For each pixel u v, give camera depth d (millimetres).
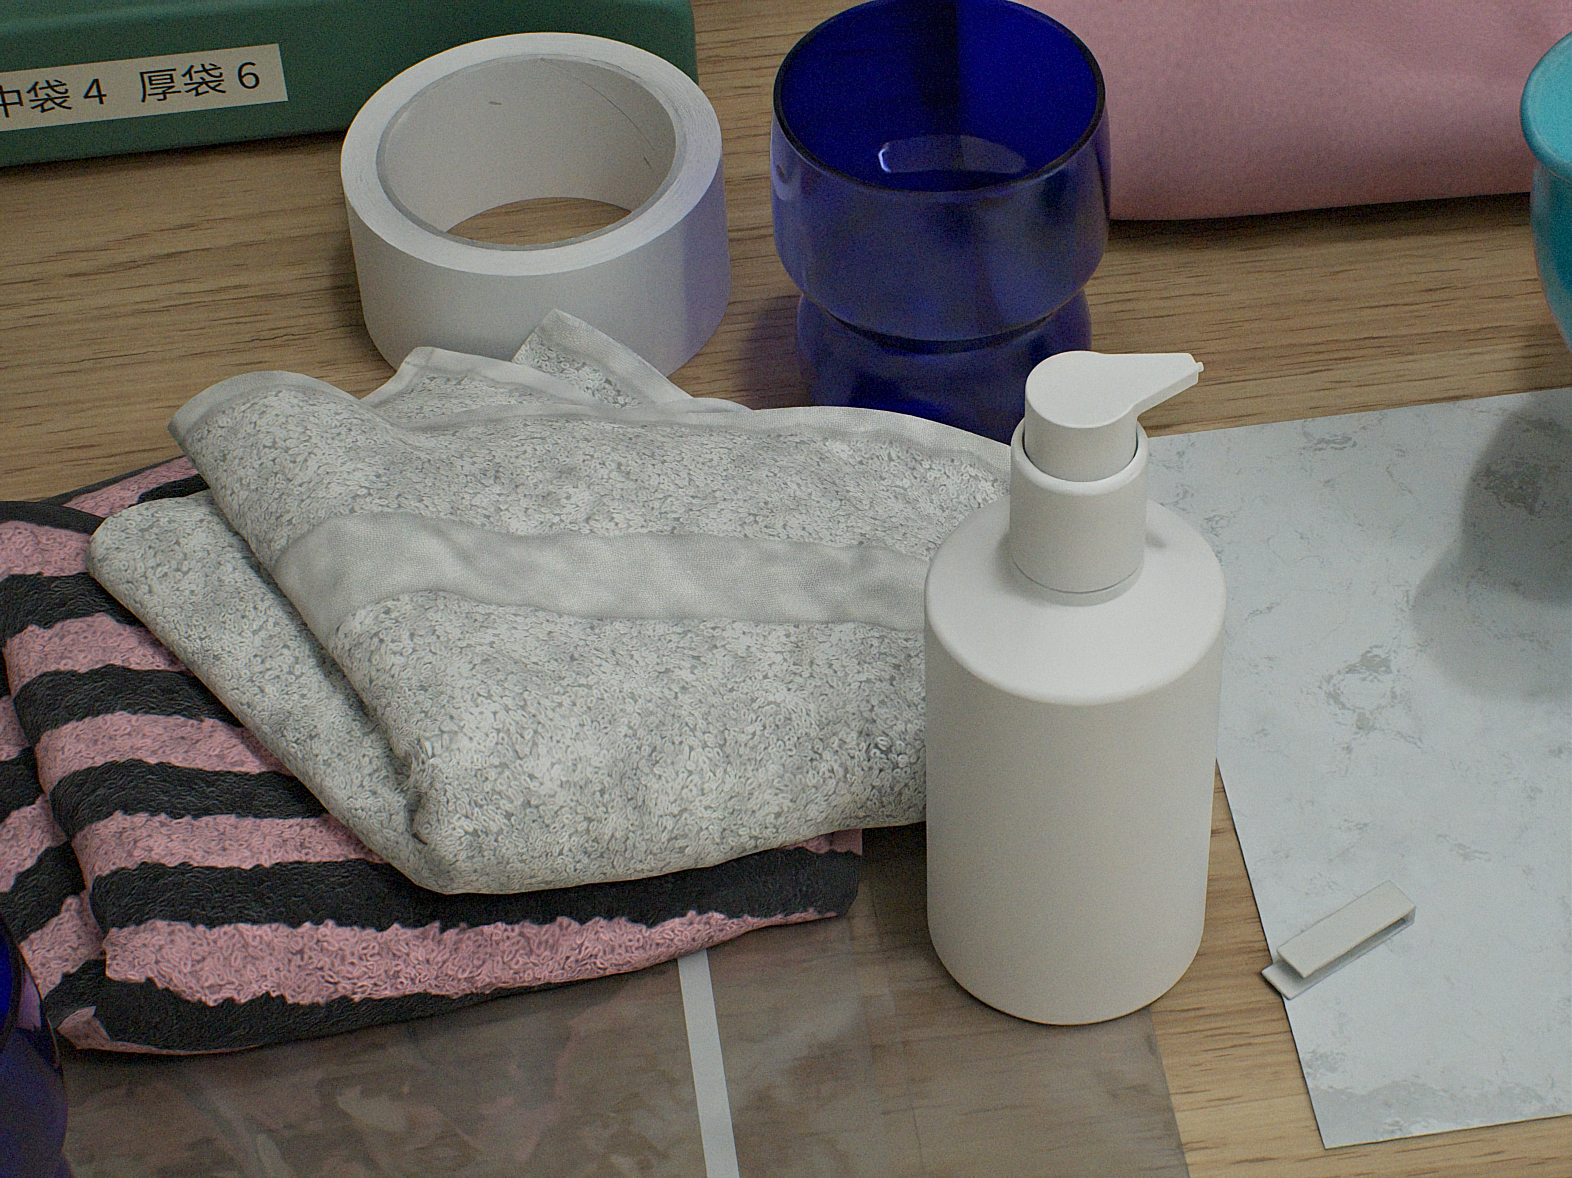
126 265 1051
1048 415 763
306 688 867
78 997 853
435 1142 842
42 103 1055
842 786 867
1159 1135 843
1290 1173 836
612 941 862
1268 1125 845
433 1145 842
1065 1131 844
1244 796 912
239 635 879
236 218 1065
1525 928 883
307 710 861
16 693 895
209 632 881
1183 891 848
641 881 867
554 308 981
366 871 850
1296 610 955
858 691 874
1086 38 1025
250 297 1041
